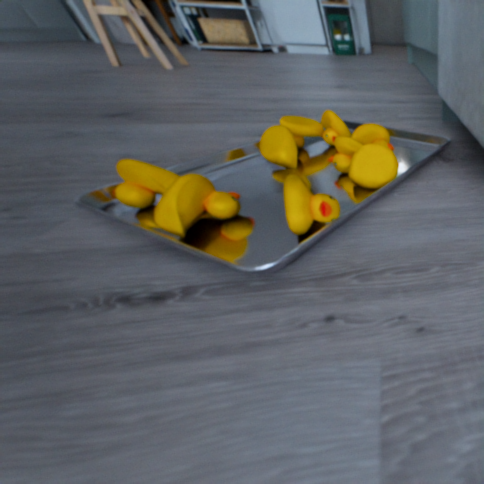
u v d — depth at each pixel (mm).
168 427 165
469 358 208
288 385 187
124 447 157
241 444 160
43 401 174
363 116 792
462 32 416
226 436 163
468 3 372
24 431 161
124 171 325
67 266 269
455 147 602
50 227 318
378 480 149
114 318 224
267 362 200
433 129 710
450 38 499
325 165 492
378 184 412
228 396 180
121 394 179
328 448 160
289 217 278
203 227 328
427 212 377
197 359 199
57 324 218
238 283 260
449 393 187
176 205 284
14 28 2507
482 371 200
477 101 375
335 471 152
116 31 2862
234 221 340
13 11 2512
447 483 149
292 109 827
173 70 1407
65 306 232
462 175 482
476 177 477
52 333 212
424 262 294
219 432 164
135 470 149
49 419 166
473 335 224
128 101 829
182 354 202
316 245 310
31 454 153
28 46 2198
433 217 367
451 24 480
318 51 2730
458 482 150
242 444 160
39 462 150
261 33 2779
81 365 193
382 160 407
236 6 2356
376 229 340
